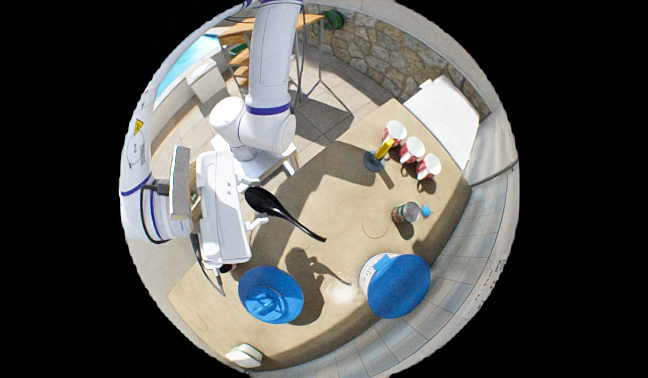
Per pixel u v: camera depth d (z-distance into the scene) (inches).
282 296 13.71
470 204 22.46
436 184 24.31
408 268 14.95
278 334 17.96
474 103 35.55
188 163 6.23
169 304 15.75
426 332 9.62
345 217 22.77
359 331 18.38
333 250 21.67
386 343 12.65
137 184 4.36
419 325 11.81
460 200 23.75
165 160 61.75
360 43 59.09
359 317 19.12
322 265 21.14
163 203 6.09
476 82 27.19
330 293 20.15
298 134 65.15
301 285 20.36
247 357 12.63
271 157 30.89
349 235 22.20
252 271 15.03
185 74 55.40
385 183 24.07
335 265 21.17
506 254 5.78
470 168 31.70
